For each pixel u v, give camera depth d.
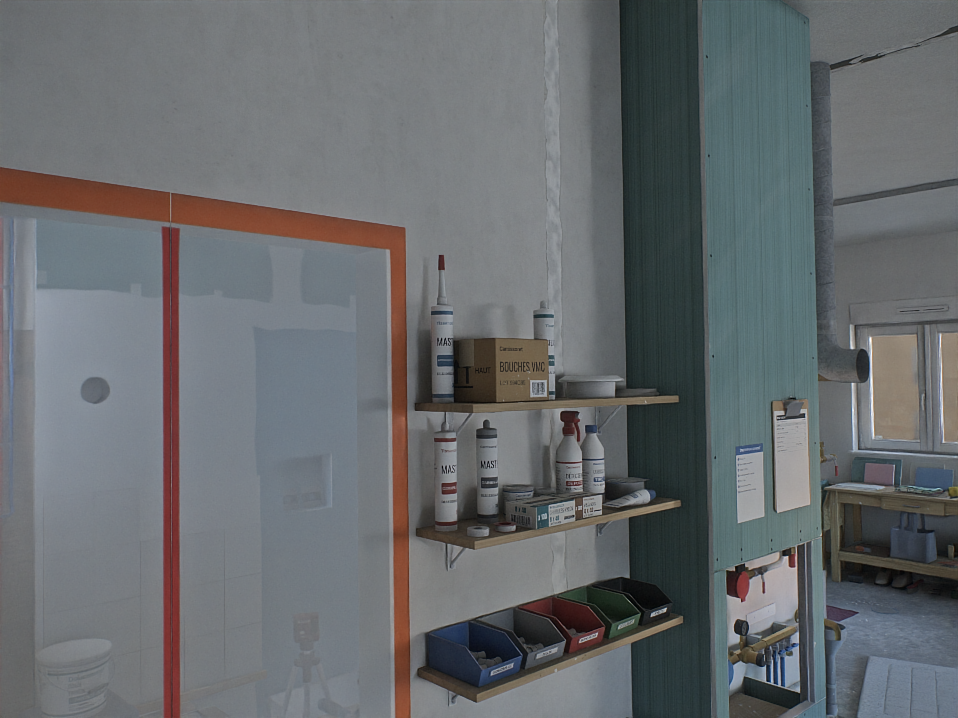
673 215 2.136
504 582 1.905
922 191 4.963
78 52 1.287
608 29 2.244
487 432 1.774
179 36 1.401
